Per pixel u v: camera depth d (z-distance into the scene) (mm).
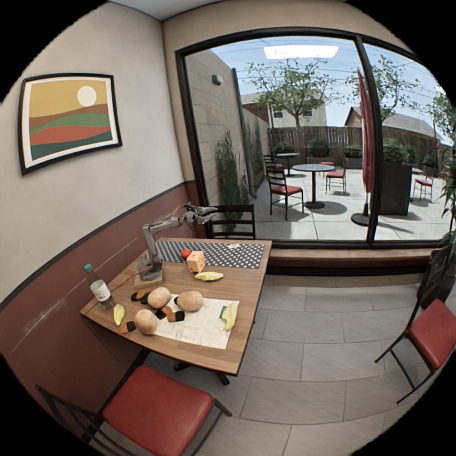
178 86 1376
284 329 1313
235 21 950
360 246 1535
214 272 853
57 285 656
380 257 1373
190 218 831
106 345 880
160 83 1283
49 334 548
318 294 1564
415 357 661
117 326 623
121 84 915
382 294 1336
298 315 1407
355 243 1576
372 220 1422
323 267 1729
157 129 1344
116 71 838
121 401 519
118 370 914
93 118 783
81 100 672
